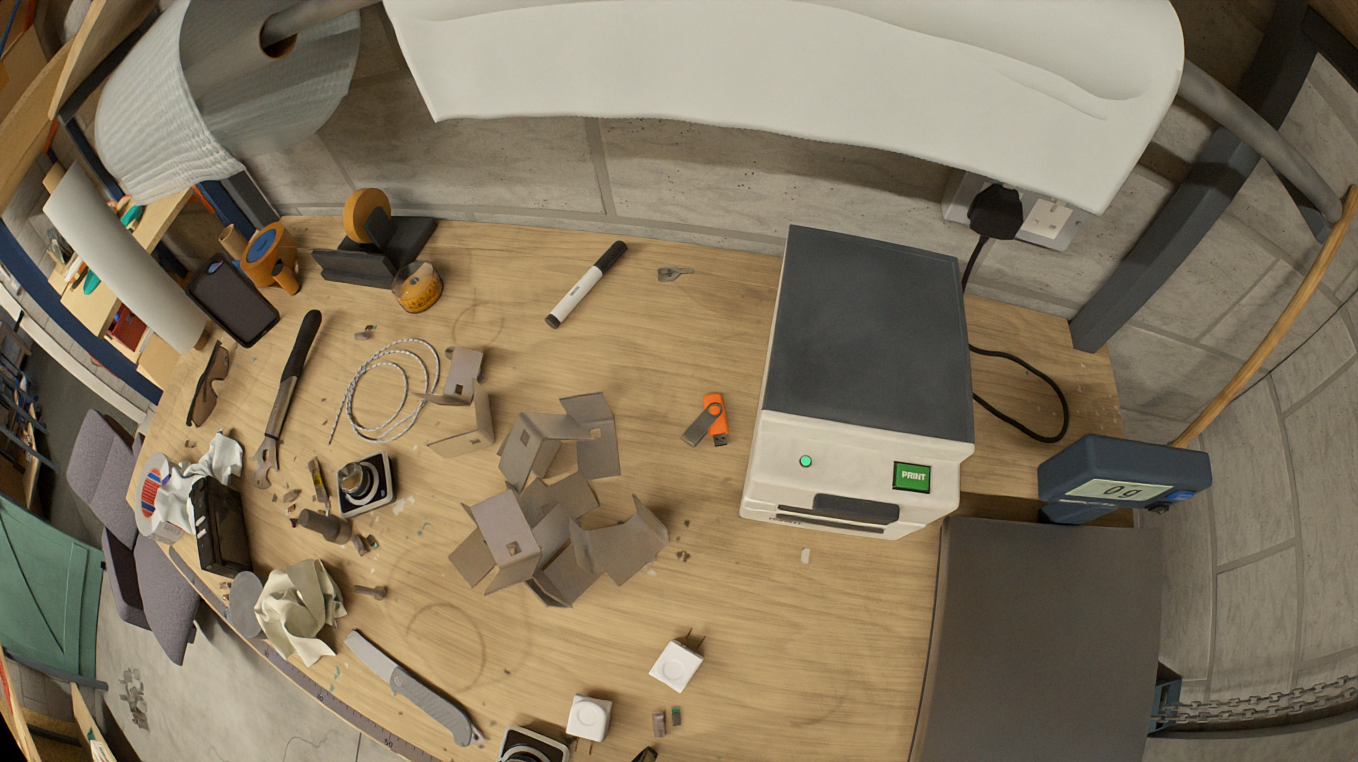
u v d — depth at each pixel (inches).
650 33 7.33
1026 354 19.55
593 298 21.57
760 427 12.42
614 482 17.31
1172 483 9.48
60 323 10.68
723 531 16.33
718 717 13.01
